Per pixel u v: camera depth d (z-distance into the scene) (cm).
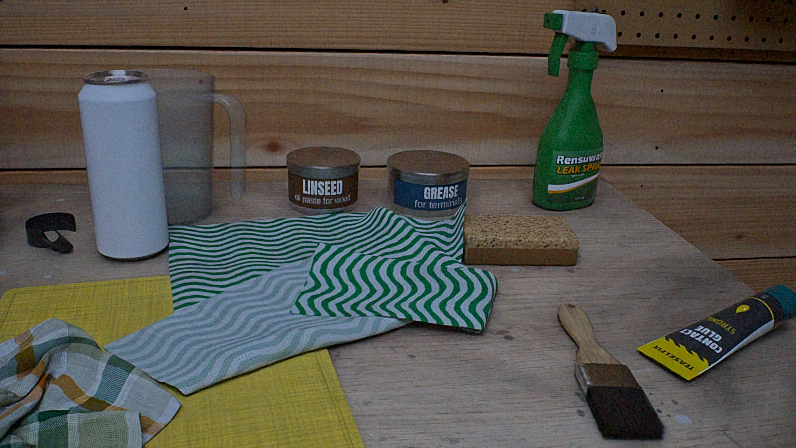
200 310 54.3
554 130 77.9
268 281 59.4
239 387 45.6
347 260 62.3
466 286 57.9
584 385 46.8
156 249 63.7
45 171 82.0
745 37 87.3
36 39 76.1
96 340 50.0
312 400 44.7
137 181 60.3
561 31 73.2
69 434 39.3
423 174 75.1
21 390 41.7
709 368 51.0
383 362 50.0
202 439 40.7
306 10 79.8
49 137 80.4
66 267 61.6
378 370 49.0
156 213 62.8
